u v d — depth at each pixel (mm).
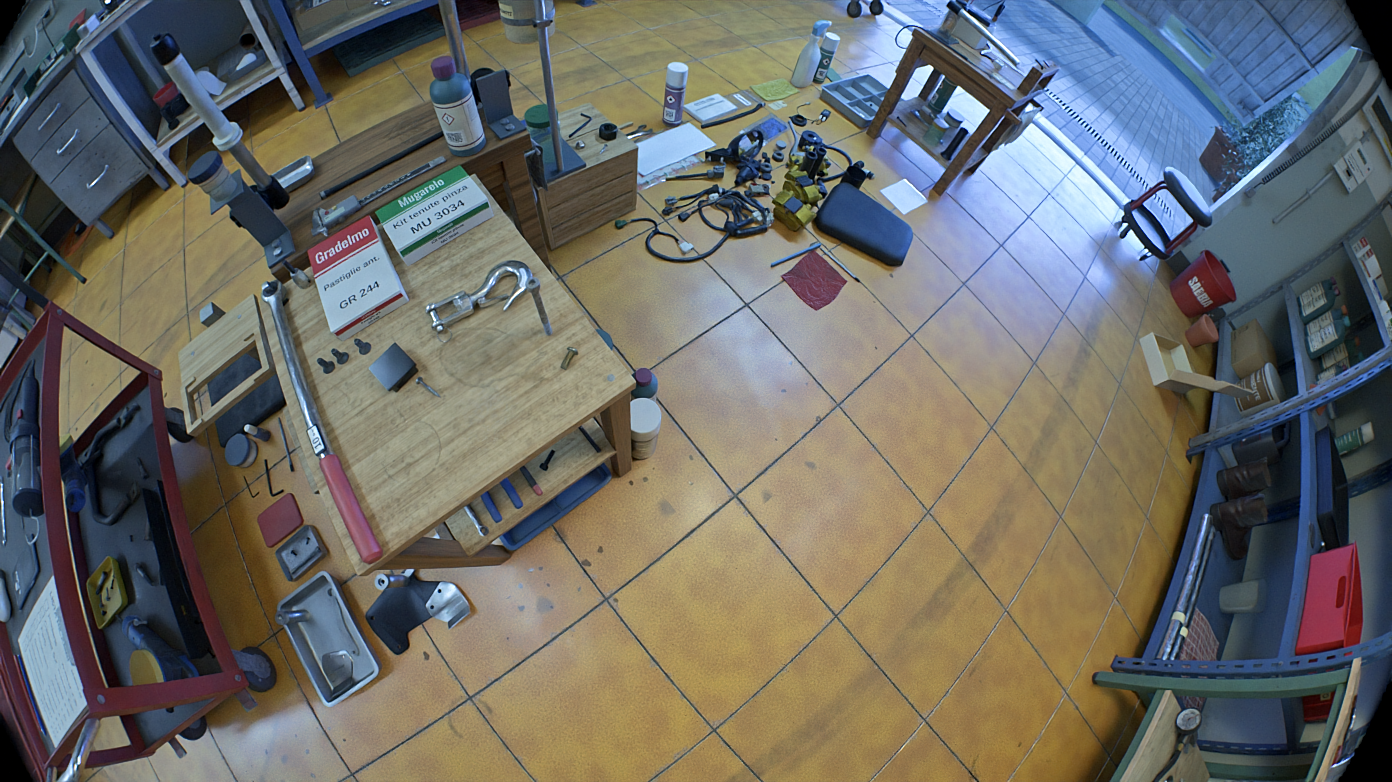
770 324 1059
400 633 691
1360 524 393
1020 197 1471
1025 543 915
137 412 602
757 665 763
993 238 1328
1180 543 964
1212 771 442
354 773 570
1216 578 802
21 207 454
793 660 773
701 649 765
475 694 681
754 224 1182
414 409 403
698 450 921
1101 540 940
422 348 429
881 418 998
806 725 723
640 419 715
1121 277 1410
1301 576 414
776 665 766
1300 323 838
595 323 1007
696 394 965
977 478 968
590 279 1048
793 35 1725
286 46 1301
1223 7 861
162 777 408
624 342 993
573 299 1021
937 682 772
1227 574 811
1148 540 956
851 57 1713
